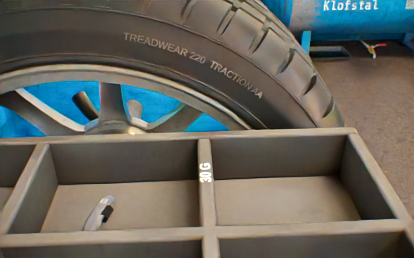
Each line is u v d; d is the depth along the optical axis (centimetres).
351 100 244.8
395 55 301.4
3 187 42.5
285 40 47.4
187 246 30.3
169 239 29.9
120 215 39.1
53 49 40.8
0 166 41.2
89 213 39.4
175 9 40.2
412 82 264.5
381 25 269.6
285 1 256.1
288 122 46.2
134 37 40.6
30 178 35.6
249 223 38.2
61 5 39.2
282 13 260.5
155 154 41.5
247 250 30.8
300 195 41.4
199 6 40.9
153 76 42.8
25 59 41.1
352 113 232.1
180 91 44.4
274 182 43.1
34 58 41.1
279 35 47.1
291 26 266.5
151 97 146.0
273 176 43.5
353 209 39.7
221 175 43.1
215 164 42.4
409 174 186.7
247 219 38.6
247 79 43.5
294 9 257.4
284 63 44.4
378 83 263.4
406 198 173.5
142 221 38.5
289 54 47.0
